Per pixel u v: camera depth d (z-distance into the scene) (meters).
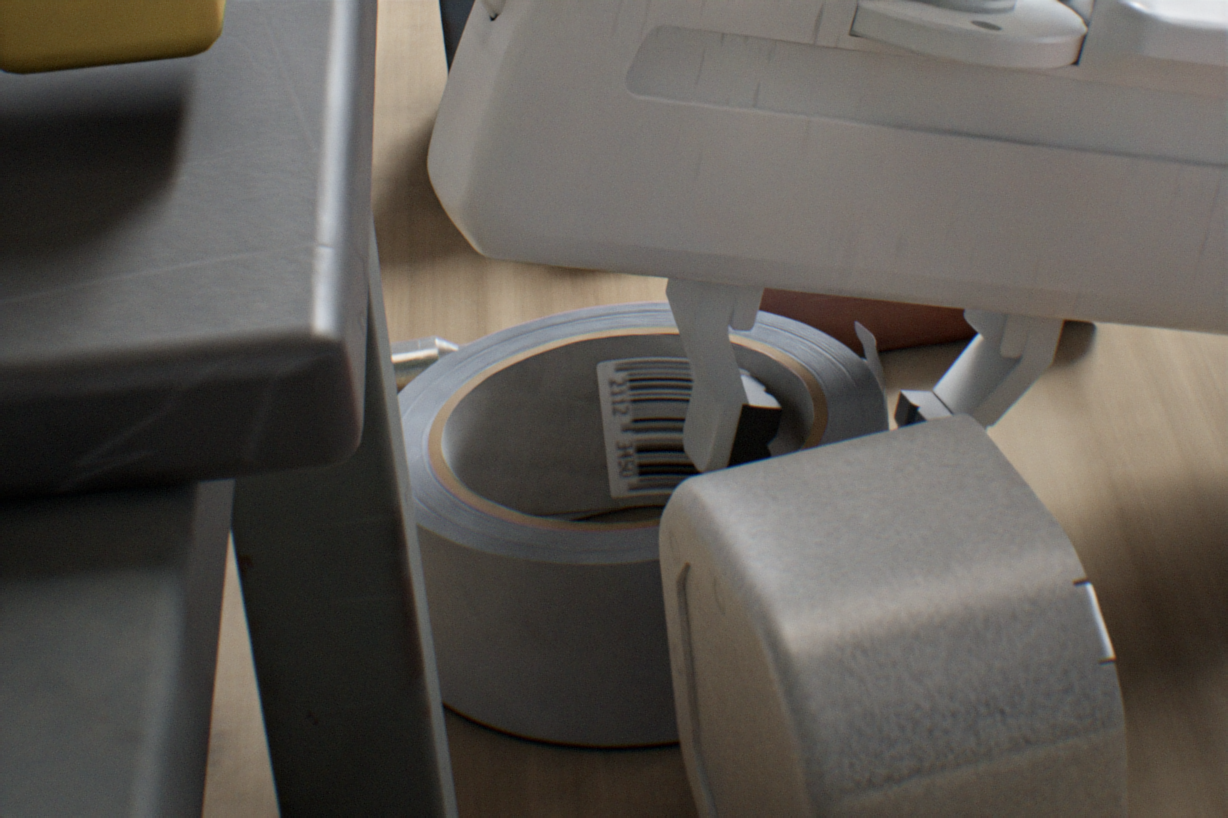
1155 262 0.745
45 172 0.279
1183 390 0.813
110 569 0.245
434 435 0.736
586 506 0.785
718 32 0.701
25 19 0.278
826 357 0.752
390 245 0.924
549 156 0.698
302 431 0.251
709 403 0.742
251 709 0.727
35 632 0.238
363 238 0.276
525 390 0.767
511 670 0.701
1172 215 0.743
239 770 0.707
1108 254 0.741
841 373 0.745
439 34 1.053
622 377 0.774
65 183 0.277
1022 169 0.729
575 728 0.700
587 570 0.684
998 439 0.801
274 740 0.485
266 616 0.476
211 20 0.280
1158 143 0.740
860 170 0.719
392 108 1.006
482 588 0.697
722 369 0.733
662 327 0.771
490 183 0.696
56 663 0.234
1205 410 0.803
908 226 0.725
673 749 0.700
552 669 0.696
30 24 0.279
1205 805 0.665
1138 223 0.741
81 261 0.264
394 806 0.490
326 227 0.266
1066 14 0.735
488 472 0.764
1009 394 0.754
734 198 0.712
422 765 0.487
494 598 0.696
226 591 0.772
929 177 0.724
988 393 0.753
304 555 0.473
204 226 0.267
